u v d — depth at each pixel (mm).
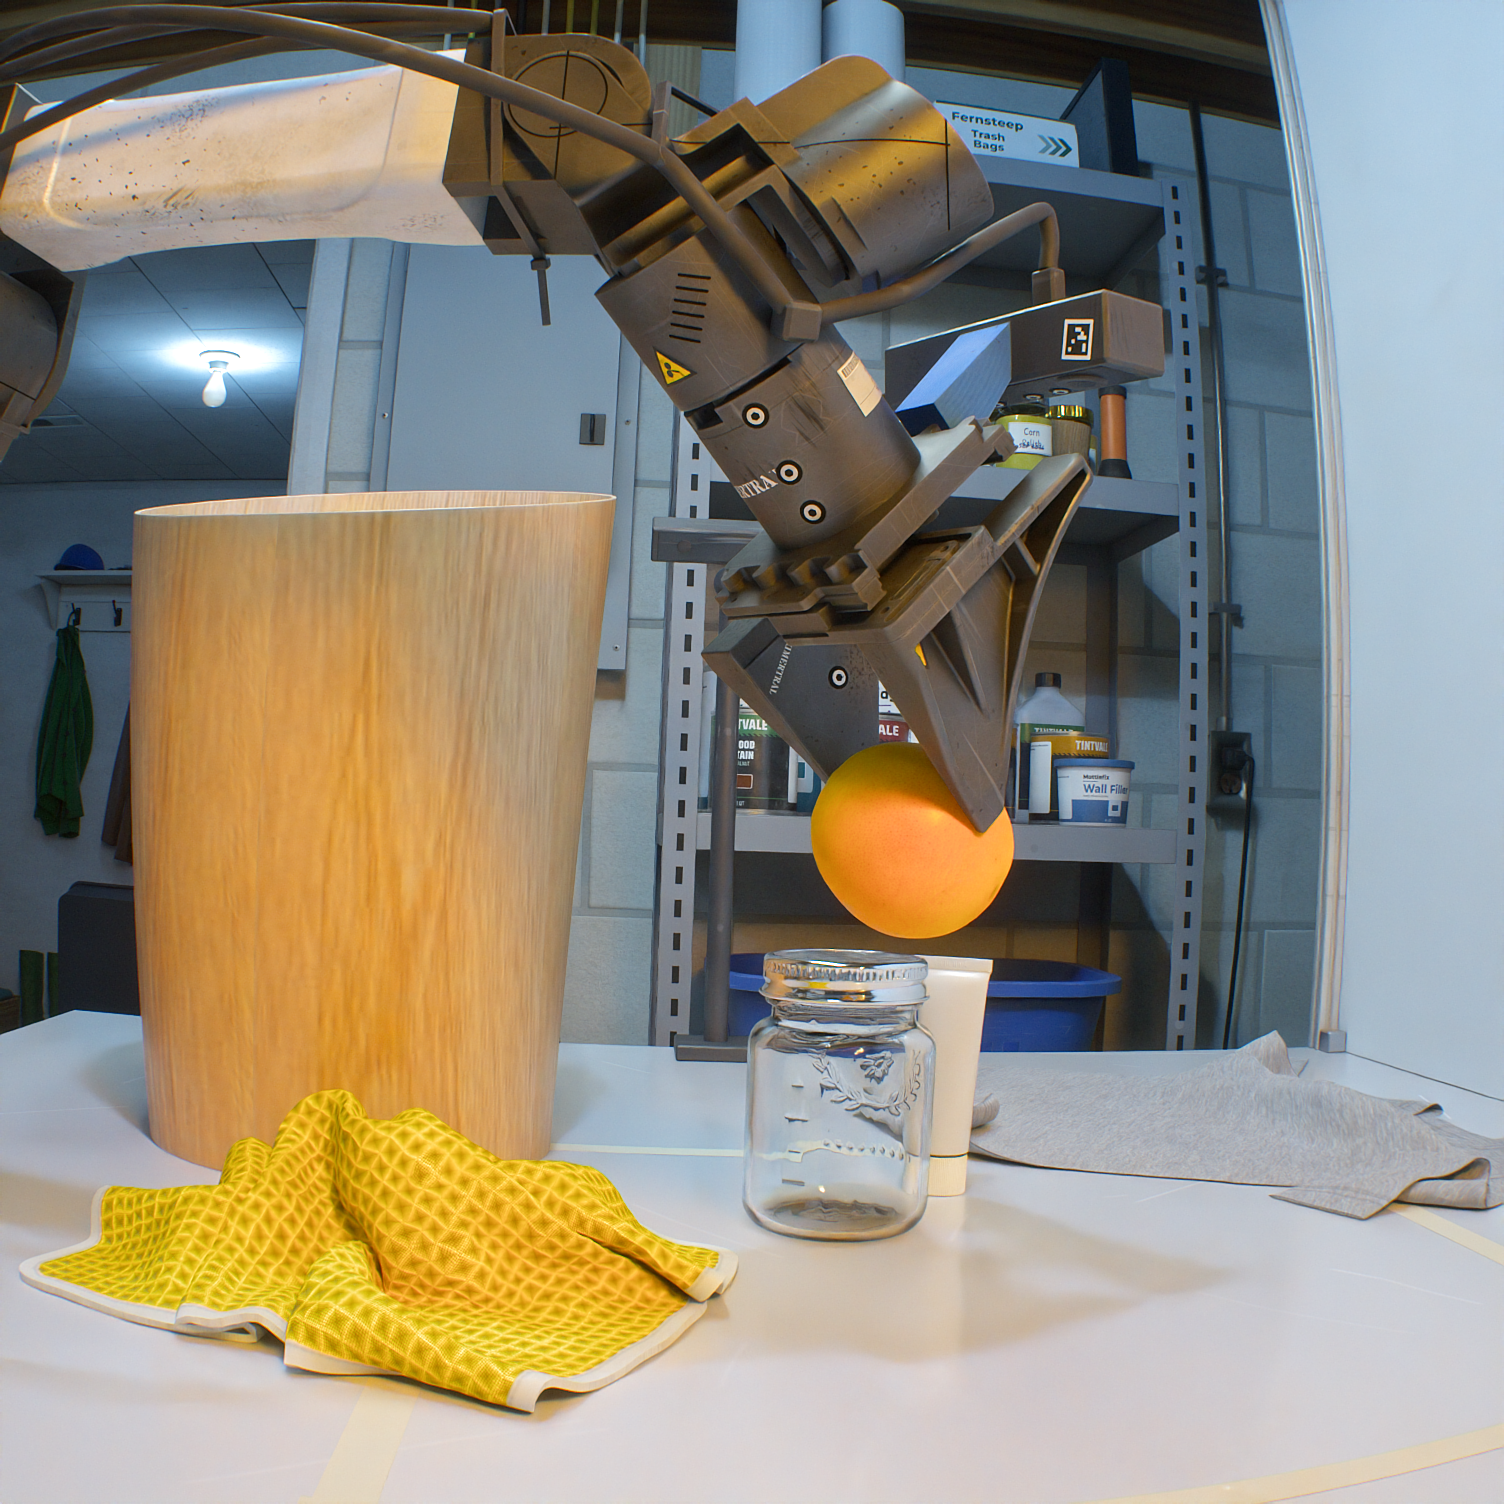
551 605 710
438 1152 507
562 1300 496
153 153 459
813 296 455
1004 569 473
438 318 2013
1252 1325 484
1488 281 910
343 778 655
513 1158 716
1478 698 965
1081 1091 980
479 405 2014
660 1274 522
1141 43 2009
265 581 651
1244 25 2004
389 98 445
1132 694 2174
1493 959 926
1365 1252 565
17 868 5282
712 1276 507
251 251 3044
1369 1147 744
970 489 1761
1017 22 1998
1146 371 477
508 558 686
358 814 657
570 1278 507
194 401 4274
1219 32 2000
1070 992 1764
